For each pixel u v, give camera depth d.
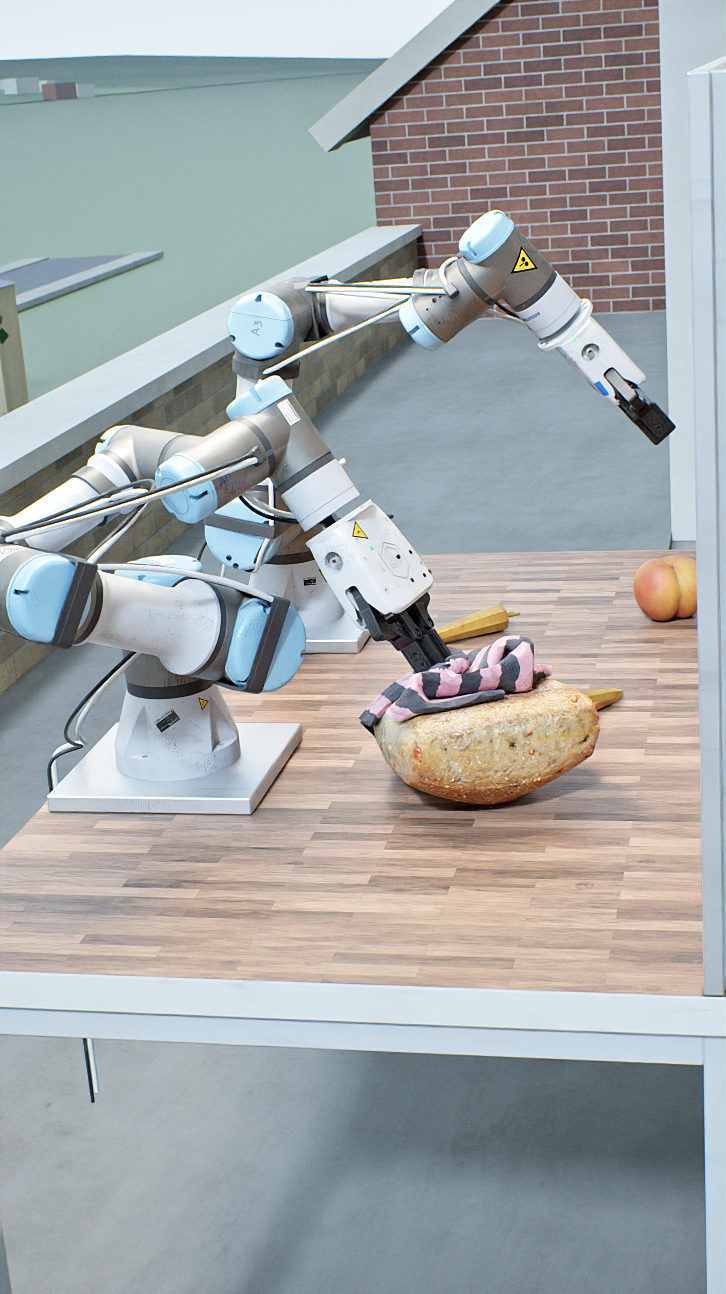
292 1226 2.421
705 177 1.190
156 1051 2.886
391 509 6.285
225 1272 2.337
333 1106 2.695
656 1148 2.531
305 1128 2.644
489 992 1.409
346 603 1.704
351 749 1.925
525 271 1.980
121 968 1.486
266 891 1.606
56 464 5.021
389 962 1.462
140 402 5.632
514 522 5.985
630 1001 1.387
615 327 9.993
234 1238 2.405
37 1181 2.564
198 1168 2.566
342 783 1.836
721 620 1.289
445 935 1.500
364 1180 2.510
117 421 5.423
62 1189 2.541
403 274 10.183
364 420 7.901
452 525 6.007
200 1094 2.754
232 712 2.065
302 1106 2.701
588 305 2.023
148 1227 2.442
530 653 1.711
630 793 1.757
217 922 1.554
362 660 2.211
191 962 1.487
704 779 1.319
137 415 5.695
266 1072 2.801
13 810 3.901
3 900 1.628
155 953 1.507
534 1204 2.428
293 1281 2.310
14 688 4.700
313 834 1.718
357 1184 2.502
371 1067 2.793
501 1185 2.475
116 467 1.710
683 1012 1.380
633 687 2.046
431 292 2.005
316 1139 2.615
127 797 1.795
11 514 4.709
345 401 8.386
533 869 1.609
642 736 1.899
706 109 1.177
